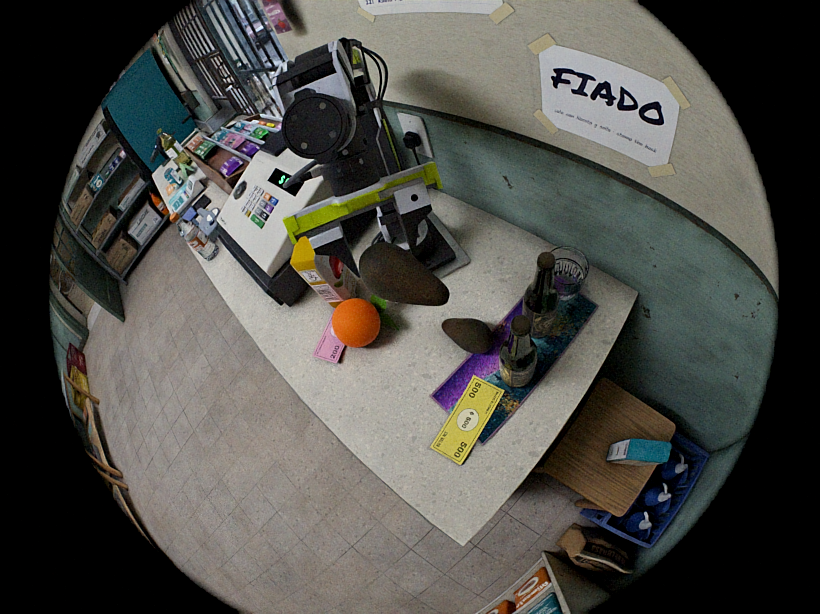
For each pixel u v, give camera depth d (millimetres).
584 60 327
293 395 1713
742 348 417
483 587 1020
